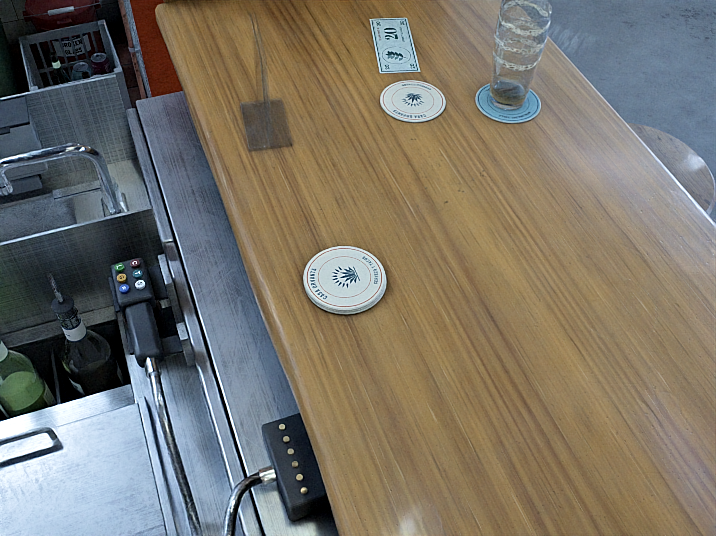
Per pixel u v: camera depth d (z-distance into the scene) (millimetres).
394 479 787
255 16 1317
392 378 864
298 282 948
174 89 2543
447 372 870
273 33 1286
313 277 942
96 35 2914
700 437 825
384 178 1069
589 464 802
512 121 1151
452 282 954
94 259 1210
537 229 1014
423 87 1197
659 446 817
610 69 3033
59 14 2766
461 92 1196
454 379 865
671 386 865
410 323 913
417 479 788
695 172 1547
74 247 1176
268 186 1054
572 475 794
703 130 2809
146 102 1437
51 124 1407
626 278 964
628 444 818
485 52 1266
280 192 1047
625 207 1044
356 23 1311
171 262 1210
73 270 1211
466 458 804
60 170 1491
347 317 916
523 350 892
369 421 829
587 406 846
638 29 3219
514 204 1043
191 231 1232
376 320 914
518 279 959
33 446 1126
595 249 994
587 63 3054
